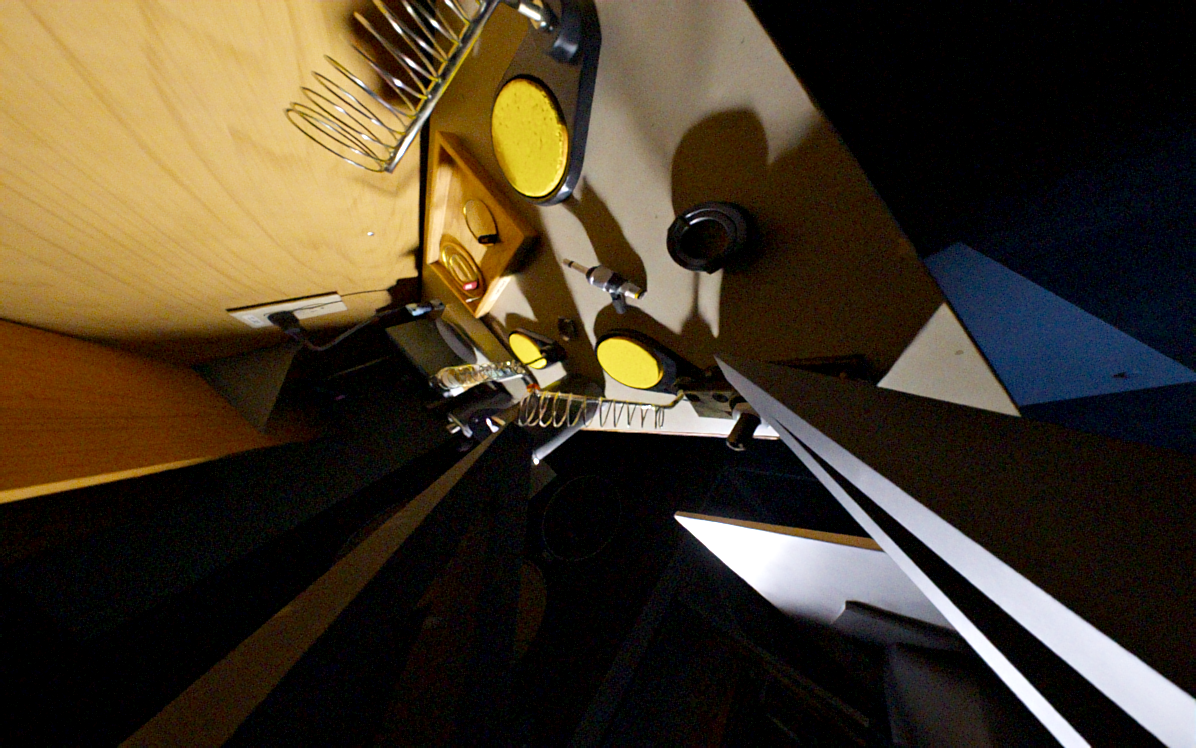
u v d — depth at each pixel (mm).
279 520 834
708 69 112
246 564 774
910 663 238
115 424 238
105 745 587
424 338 558
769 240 135
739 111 114
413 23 174
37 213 179
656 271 184
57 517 439
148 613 672
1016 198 516
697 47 110
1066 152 463
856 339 137
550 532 1239
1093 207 477
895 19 374
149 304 285
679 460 1782
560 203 200
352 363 795
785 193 121
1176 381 521
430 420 1143
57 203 178
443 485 52
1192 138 401
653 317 210
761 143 116
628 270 198
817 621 342
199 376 419
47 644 587
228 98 169
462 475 53
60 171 165
